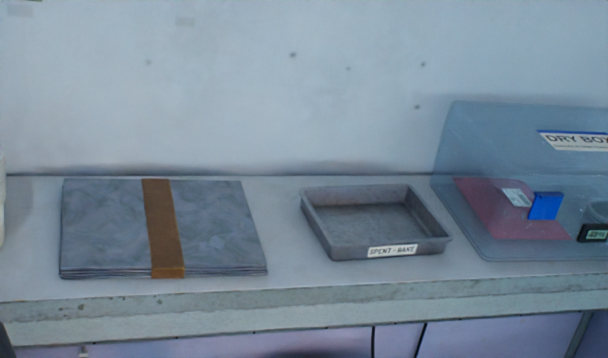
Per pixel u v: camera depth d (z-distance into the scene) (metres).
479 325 1.452
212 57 1.084
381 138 1.234
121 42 1.038
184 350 1.286
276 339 1.330
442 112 1.239
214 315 0.957
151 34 1.043
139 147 1.128
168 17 1.037
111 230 0.982
